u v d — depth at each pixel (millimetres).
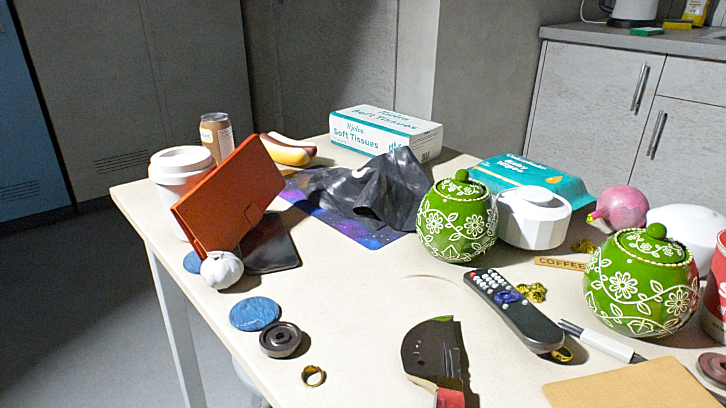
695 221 576
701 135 1530
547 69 1872
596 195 1868
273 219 718
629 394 433
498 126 1875
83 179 2130
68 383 1327
